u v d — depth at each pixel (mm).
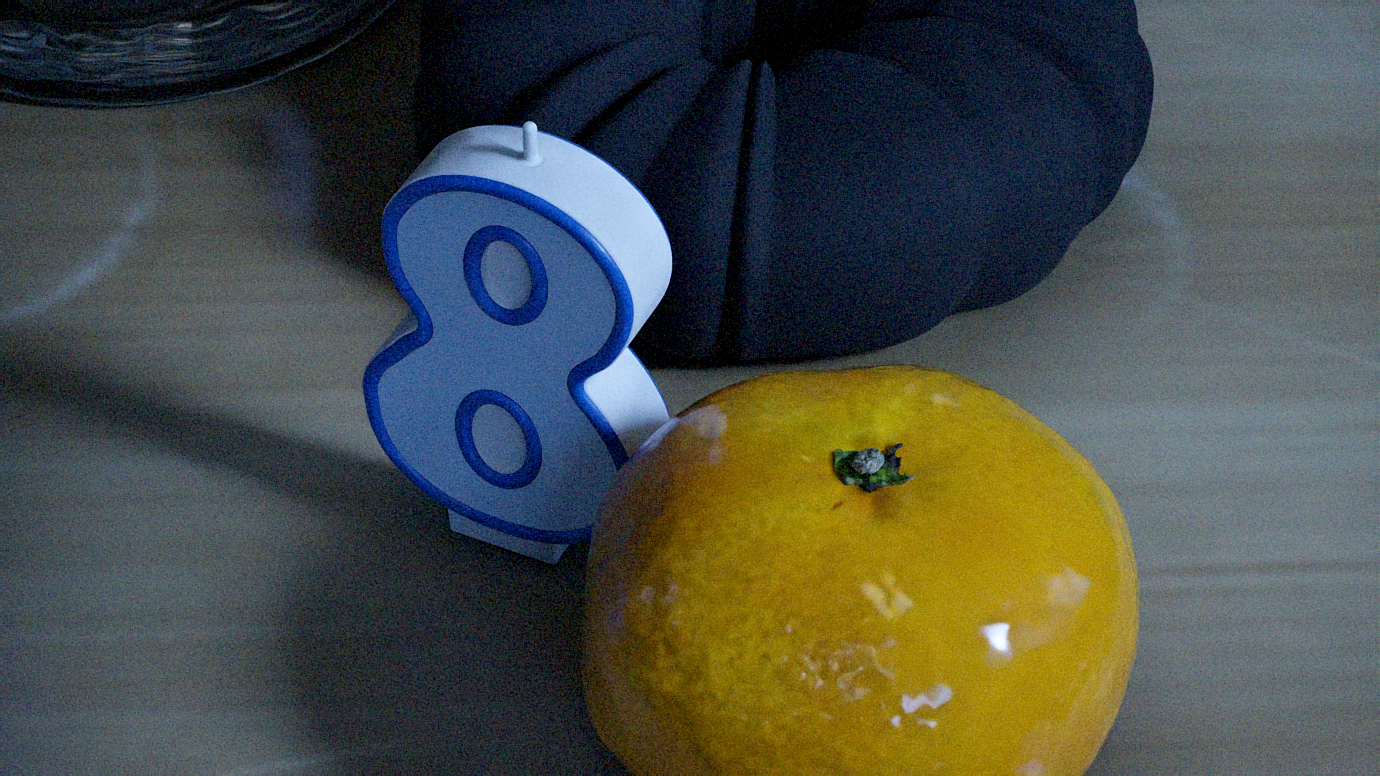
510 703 404
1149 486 435
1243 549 426
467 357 399
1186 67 508
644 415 401
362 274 466
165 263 467
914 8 463
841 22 481
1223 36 514
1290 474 437
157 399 445
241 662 408
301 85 500
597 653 366
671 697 358
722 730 355
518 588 419
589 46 456
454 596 417
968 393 376
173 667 407
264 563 421
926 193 435
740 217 431
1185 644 413
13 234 471
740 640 354
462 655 410
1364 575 423
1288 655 412
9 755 395
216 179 482
